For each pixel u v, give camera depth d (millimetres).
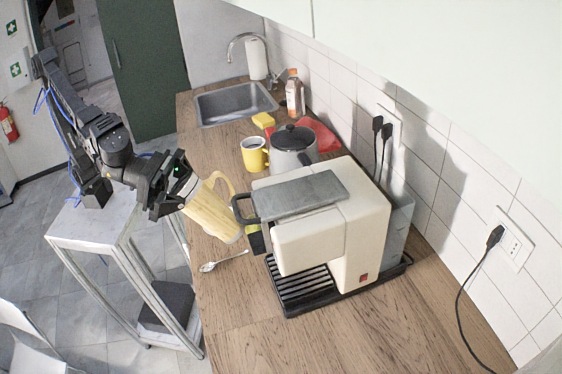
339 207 537
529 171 114
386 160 887
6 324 900
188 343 1266
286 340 613
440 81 161
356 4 216
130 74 2762
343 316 644
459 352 522
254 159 1040
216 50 1754
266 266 744
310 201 537
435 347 546
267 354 590
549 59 84
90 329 1525
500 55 111
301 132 813
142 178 490
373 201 537
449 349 534
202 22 1624
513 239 455
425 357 533
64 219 939
